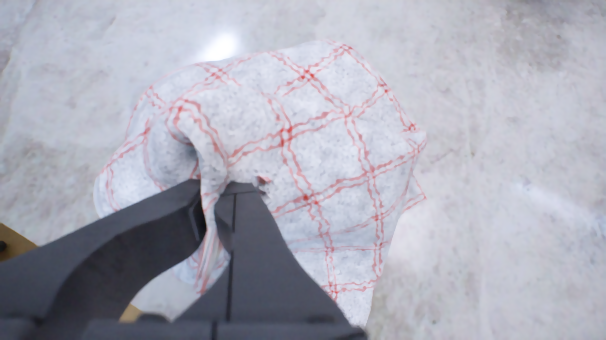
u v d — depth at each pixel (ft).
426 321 0.552
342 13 0.782
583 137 0.698
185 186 0.307
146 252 0.249
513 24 0.801
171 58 0.709
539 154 0.677
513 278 0.585
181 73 0.433
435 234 0.606
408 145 0.405
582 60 0.773
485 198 0.636
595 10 0.834
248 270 0.185
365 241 0.490
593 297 0.582
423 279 0.576
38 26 0.718
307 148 0.341
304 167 0.344
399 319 0.551
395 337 0.541
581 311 0.572
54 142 0.626
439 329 0.549
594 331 0.562
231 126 0.296
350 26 0.769
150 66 0.699
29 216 0.575
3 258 2.665
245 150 0.312
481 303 0.567
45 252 0.199
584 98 0.734
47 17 0.728
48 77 0.675
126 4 0.754
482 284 0.579
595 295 0.583
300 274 0.182
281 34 0.749
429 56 0.751
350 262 0.531
